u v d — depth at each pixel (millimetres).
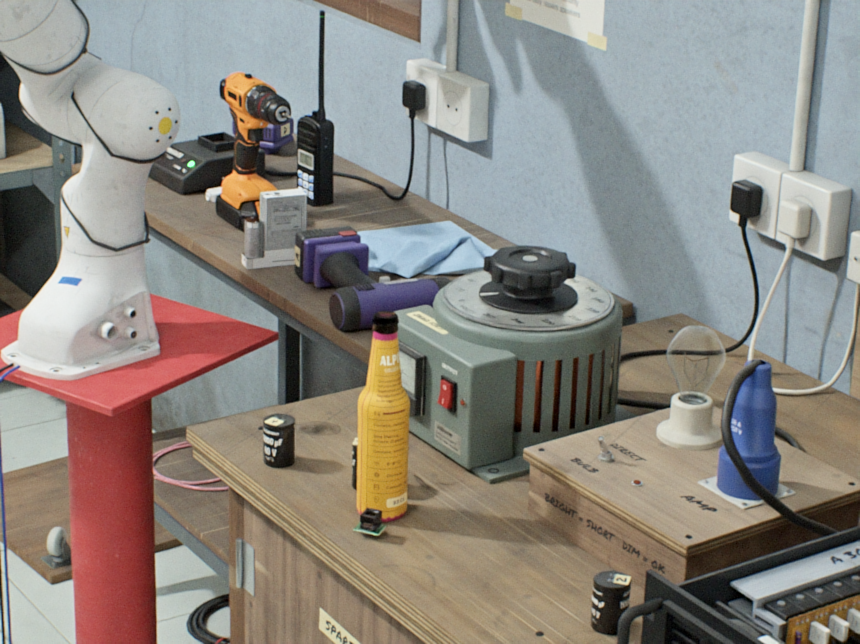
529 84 3033
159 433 3657
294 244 2991
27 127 4704
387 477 2183
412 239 3050
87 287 2763
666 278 2846
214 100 3894
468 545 2160
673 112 2768
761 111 2621
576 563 2130
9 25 2550
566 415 2344
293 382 3763
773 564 1867
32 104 2712
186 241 3107
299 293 2893
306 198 2973
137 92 2651
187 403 4246
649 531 2047
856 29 2455
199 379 4176
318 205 3250
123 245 2769
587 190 2961
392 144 3386
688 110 2741
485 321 2323
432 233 3143
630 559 2091
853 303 2544
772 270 2659
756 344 2712
